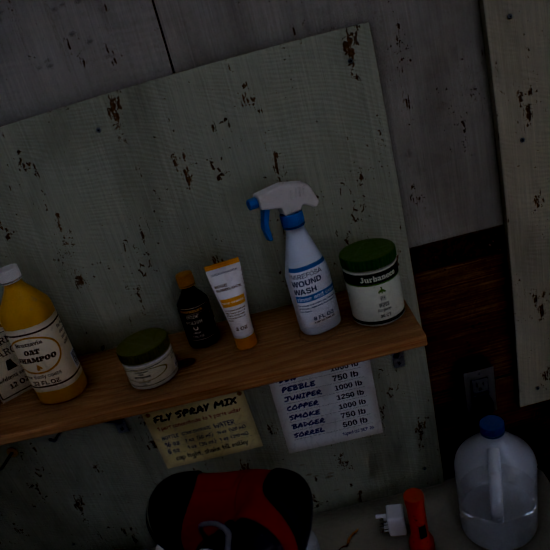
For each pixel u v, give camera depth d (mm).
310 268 834
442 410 1145
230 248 953
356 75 849
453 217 973
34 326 821
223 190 912
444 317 1055
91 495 1165
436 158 928
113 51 832
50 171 882
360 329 861
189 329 918
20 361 854
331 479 1179
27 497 1161
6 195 893
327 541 1144
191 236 941
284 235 949
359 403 1100
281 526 499
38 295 835
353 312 872
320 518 1205
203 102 853
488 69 865
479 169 940
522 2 814
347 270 832
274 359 845
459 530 1084
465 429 1170
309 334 878
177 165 891
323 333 878
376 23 837
